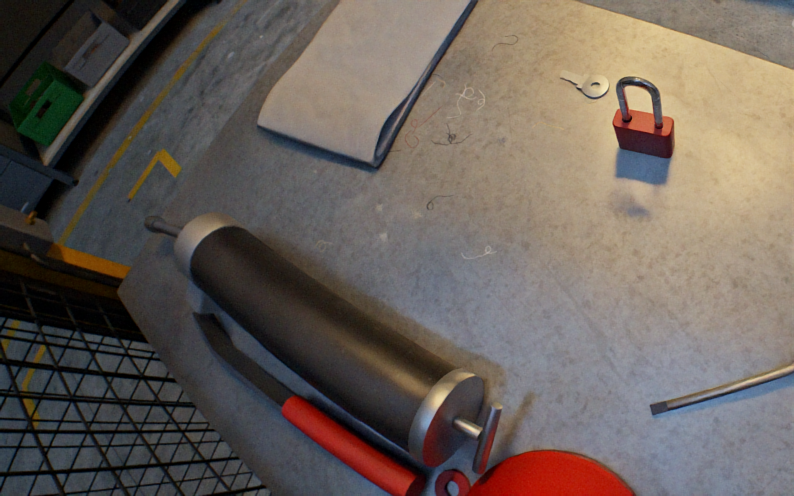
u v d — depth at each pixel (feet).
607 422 0.786
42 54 4.146
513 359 0.838
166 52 5.384
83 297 0.869
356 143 1.014
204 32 5.518
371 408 0.627
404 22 1.218
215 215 0.823
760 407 0.796
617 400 0.805
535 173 1.023
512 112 1.100
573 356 0.843
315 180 1.018
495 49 1.195
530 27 1.229
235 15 5.636
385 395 0.633
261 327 0.679
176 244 0.740
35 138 3.601
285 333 0.671
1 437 2.479
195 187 1.009
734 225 0.964
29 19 3.808
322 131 1.027
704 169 1.024
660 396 0.809
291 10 5.560
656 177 1.016
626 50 1.182
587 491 0.667
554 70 1.156
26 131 3.461
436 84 1.147
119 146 4.532
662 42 1.192
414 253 0.935
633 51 1.180
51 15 4.127
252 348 0.815
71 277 0.861
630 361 0.839
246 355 0.806
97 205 4.076
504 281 0.910
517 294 0.898
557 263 0.929
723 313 0.881
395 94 1.088
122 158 4.432
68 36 4.232
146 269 0.886
